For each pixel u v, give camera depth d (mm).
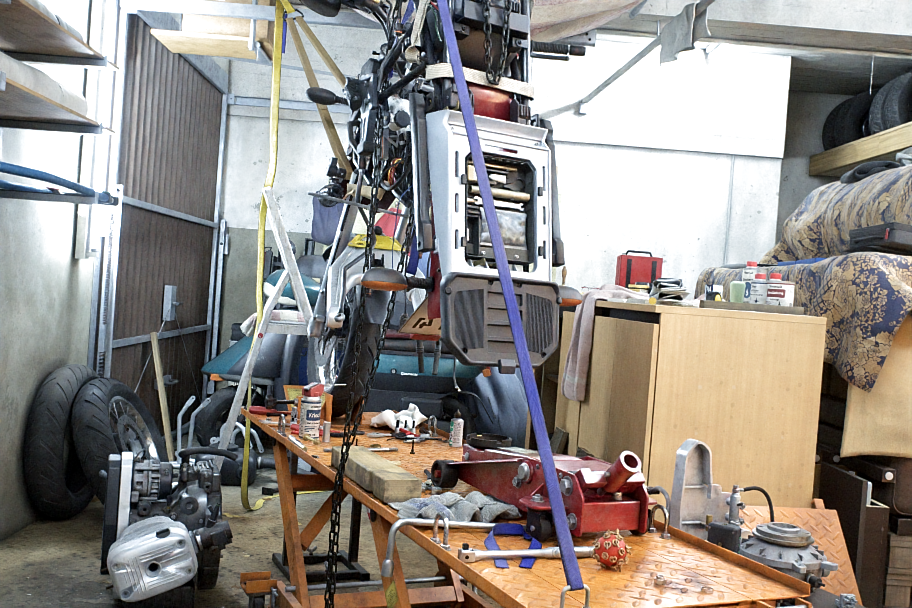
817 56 6723
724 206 6806
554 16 3942
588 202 6779
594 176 6777
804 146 7821
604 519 1984
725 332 3163
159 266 5340
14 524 3635
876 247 3482
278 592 2894
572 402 4150
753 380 3178
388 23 3004
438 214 2090
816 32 5056
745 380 3175
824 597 2176
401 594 2107
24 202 3515
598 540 1828
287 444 2883
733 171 6783
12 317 3485
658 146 6751
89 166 4019
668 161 6789
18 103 2883
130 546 2663
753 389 3179
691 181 6796
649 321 3359
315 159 6722
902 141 6276
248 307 6729
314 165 6722
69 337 4056
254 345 4123
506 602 1568
